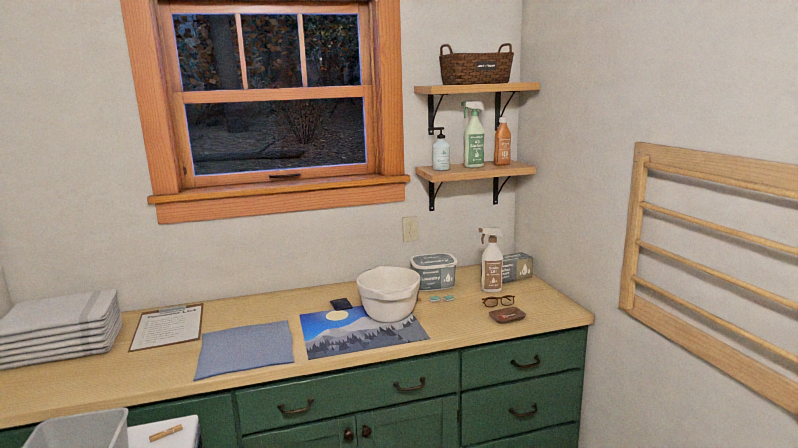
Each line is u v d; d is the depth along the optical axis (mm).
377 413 1711
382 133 2077
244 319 1888
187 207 1941
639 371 1644
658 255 1511
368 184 2084
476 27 2078
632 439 1713
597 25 1667
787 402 1150
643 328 1605
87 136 1801
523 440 1922
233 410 1585
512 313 1852
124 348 1706
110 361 1627
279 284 2140
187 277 2028
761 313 1209
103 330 1659
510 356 1800
